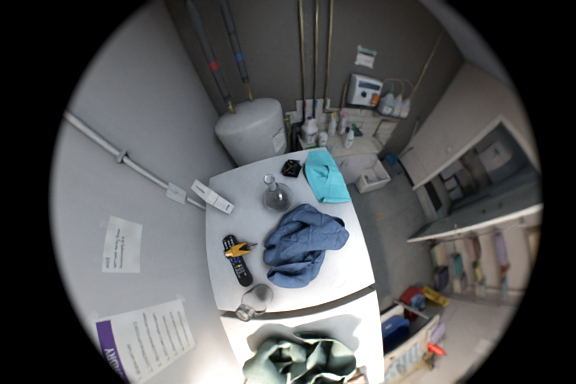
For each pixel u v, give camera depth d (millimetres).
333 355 156
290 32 282
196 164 502
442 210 1538
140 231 146
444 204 1583
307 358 159
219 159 780
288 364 156
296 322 282
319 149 566
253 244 409
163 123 235
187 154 424
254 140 607
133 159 130
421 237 1129
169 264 222
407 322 575
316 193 472
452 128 566
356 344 205
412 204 1711
